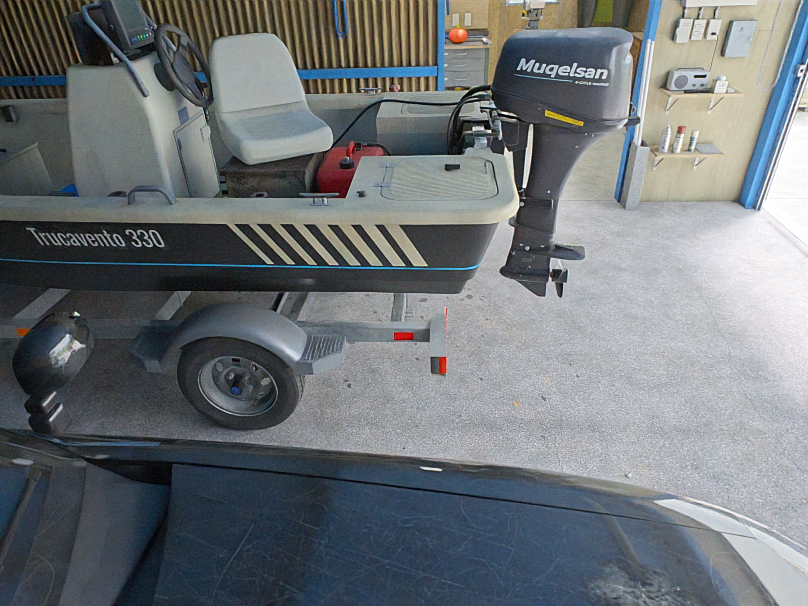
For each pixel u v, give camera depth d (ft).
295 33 12.827
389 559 3.149
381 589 2.985
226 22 12.843
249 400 8.024
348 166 7.715
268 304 11.029
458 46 19.587
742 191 14.114
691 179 14.118
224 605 2.840
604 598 3.056
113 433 8.230
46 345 3.810
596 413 8.227
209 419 8.404
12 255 7.022
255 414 7.951
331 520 3.350
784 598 3.180
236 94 7.901
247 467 3.689
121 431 8.258
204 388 7.767
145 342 7.691
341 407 8.521
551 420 8.141
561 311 10.470
